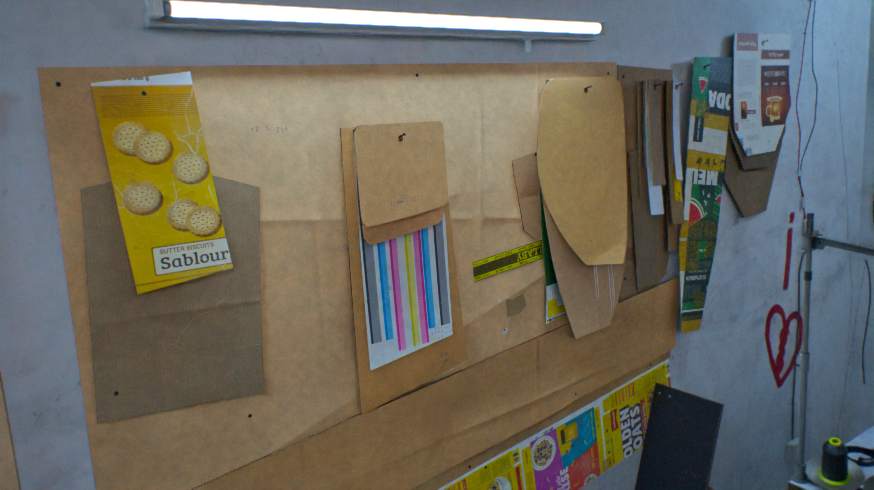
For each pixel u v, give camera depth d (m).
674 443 2.230
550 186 1.908
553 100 1.881
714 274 2.500
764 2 2.499
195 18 1.308
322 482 1.605
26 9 1.179
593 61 2.010
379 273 1.623
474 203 1.794
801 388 1.723
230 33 1.386
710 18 2.319
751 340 2.702
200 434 1.433
